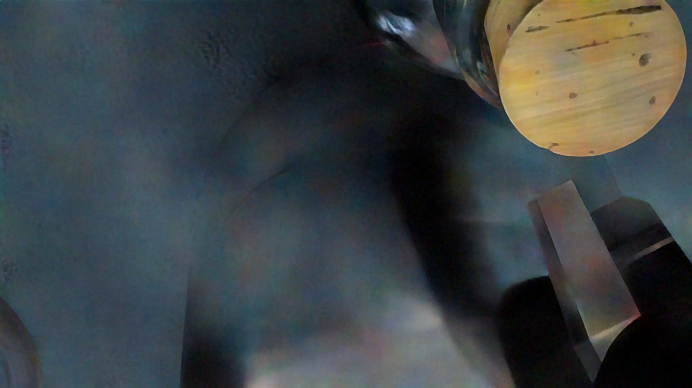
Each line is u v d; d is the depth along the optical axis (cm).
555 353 9.6
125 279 19.8
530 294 10.3
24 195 17.9
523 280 10.5
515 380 9.2
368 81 14.2
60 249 19.0
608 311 7.1
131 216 18.6
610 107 6.1
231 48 16.2
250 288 11.3
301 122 13.9
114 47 15.8
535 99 6.0
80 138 17.1
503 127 13.3
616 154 18.9
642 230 8.7
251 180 13.9
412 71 14.3
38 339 20.9
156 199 18.4
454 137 12.8
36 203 18.0
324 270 11.1
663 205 20.0
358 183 12.1
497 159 12.5
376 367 9.7
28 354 20.4
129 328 20.9
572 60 5.8
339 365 9.8
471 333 9.7
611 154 18.9
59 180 17.7
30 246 18.8
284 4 15.7
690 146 18.9
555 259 8.4
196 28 15.8
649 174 19.3
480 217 11.3
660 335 6.0
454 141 12.7
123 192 18.1
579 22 5.6
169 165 17.8
